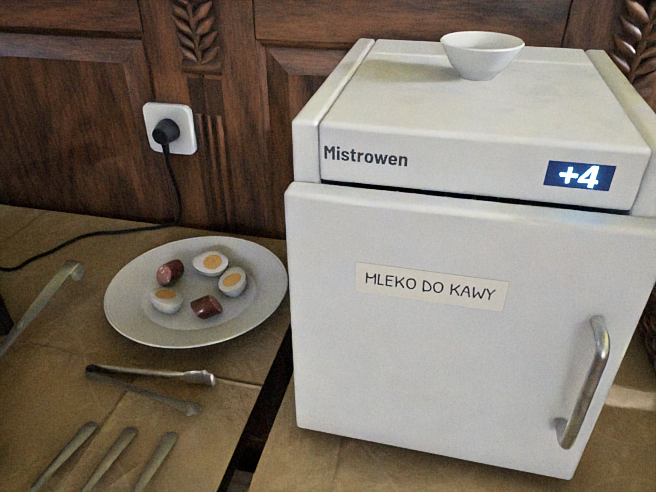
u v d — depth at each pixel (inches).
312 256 17.32
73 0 31.77
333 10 28.70
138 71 33.59
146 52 32.56
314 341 19.41
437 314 17.44
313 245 17.07
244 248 33.68
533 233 15.08
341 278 17.54
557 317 16.43
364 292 17.64
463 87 18.73
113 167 37.92
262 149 34.29
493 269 16.02
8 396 24.76
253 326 27.32
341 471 21.49
